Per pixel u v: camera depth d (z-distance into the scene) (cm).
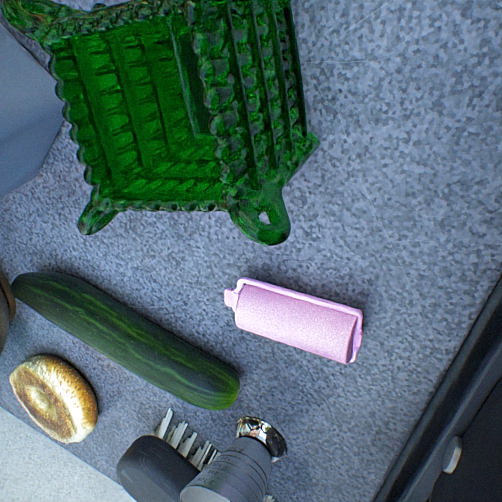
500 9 18.6
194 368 32.7
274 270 29.3
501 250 22.6
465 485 20.0
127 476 38.4
